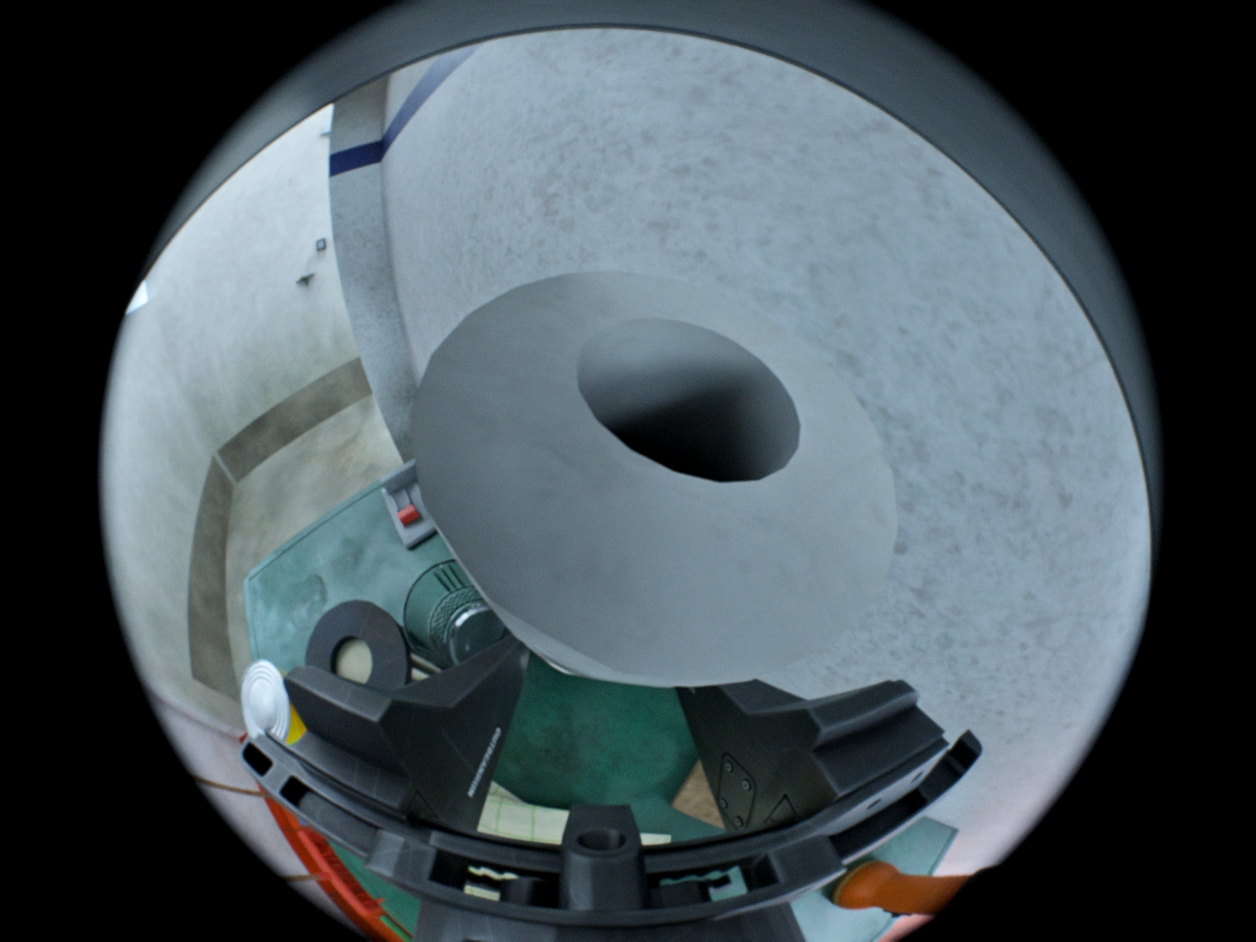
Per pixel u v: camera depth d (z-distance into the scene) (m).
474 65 0.073
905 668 0.101
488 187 0.140
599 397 0.052
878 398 0.076
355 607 0.183
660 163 0.078
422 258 0.270
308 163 0.584
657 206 0.090
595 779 0.185
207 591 0.574
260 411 1.292
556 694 0.235
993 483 0.055
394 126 0.177
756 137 0.054
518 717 0.215
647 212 0.094
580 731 0.214
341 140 0.167
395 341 0.518
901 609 0.095
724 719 0.066
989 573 0.061
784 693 0.064
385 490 0.343
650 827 0.156
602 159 0.089
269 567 0.243
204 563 0.628
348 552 0.291
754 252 0.079
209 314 0.582
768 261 0.078
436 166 0.164
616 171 0.090
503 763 0.184
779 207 0.066
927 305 0.052
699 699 0.081
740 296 0.091
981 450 0.055
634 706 0.234
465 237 0.186
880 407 0.076
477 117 0.106
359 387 1.950
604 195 0.100
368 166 0.249
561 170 0.103
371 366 0.504
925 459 0.071
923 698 0.095
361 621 0.177
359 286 0.394
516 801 0.157
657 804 0.172
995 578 0.059
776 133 0.050
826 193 0.054
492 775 0.063
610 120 0.075
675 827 0.156
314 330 1.414
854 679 0.128
